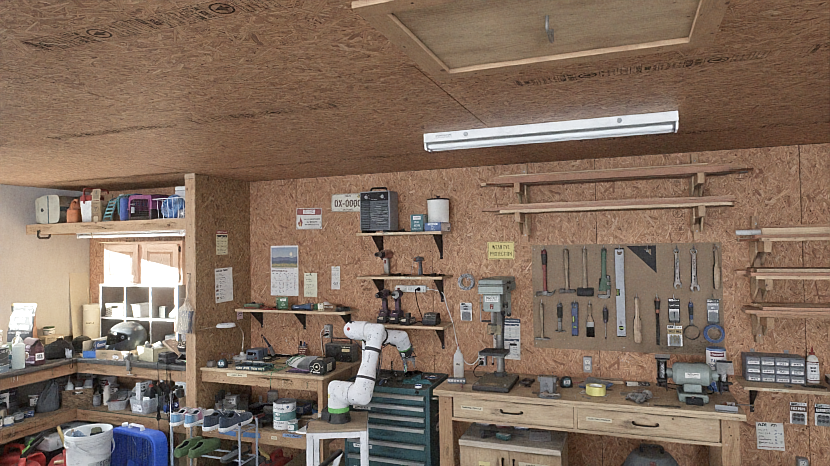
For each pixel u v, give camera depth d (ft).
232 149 10.927
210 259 14.672
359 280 14.967
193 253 14.191
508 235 13.569
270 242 15.995
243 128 9.018
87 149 10.659
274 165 13.182
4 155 11.173
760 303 11.254
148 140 9.879
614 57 5.675
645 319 12.365
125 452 13.782
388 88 6.858
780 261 11.552
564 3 4.501
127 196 15.483
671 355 12.240
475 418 11.789
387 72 6.222
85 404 15.930
